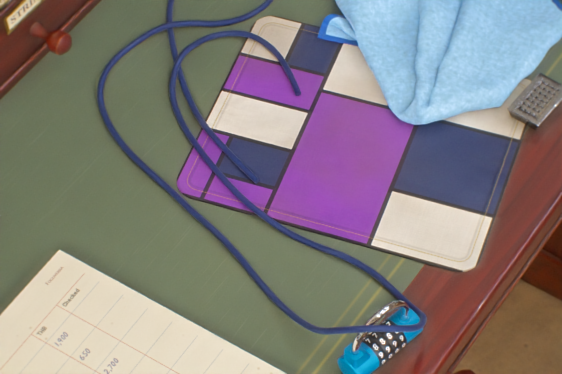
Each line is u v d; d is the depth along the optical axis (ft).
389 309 3.805
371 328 3.768
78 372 3.898
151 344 3.943
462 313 4.029
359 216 4.208
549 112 4.349
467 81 4.378
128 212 4.249
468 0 4.578
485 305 4.055
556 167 4.292
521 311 6.912
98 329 3.973
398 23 4.579
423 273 4.104
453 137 4.354
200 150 4.334
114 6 4.695
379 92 4.457
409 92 4.408
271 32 4.604
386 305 3.809
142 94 4.491
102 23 4.656
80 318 3.994
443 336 3.991
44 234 4.215
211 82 4.509
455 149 4.330
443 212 4.207
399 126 4.383
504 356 6.782
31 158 4.368
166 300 4.080
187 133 4.376
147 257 4.161
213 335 3.957
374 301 4.058
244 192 4.267
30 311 4.009
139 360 3.915
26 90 4.513
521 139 4.343
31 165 4.354
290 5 4.674
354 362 3.834
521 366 6.751
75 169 4.341
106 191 4.293
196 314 4.053
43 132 4.421
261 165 4.319
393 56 4.491
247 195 4.260
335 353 3.972
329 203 4.236
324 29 4.594
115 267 4.146
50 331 3.971
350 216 4.209
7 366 3.912
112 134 4.391
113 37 4.622
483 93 4.354
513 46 4.485
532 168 4.293
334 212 4.218
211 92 4.487
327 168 4.305
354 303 4.057
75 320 3.990
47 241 4.202
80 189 4.300
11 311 4.010
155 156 4.358
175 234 4.202
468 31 4.480
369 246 4.150
